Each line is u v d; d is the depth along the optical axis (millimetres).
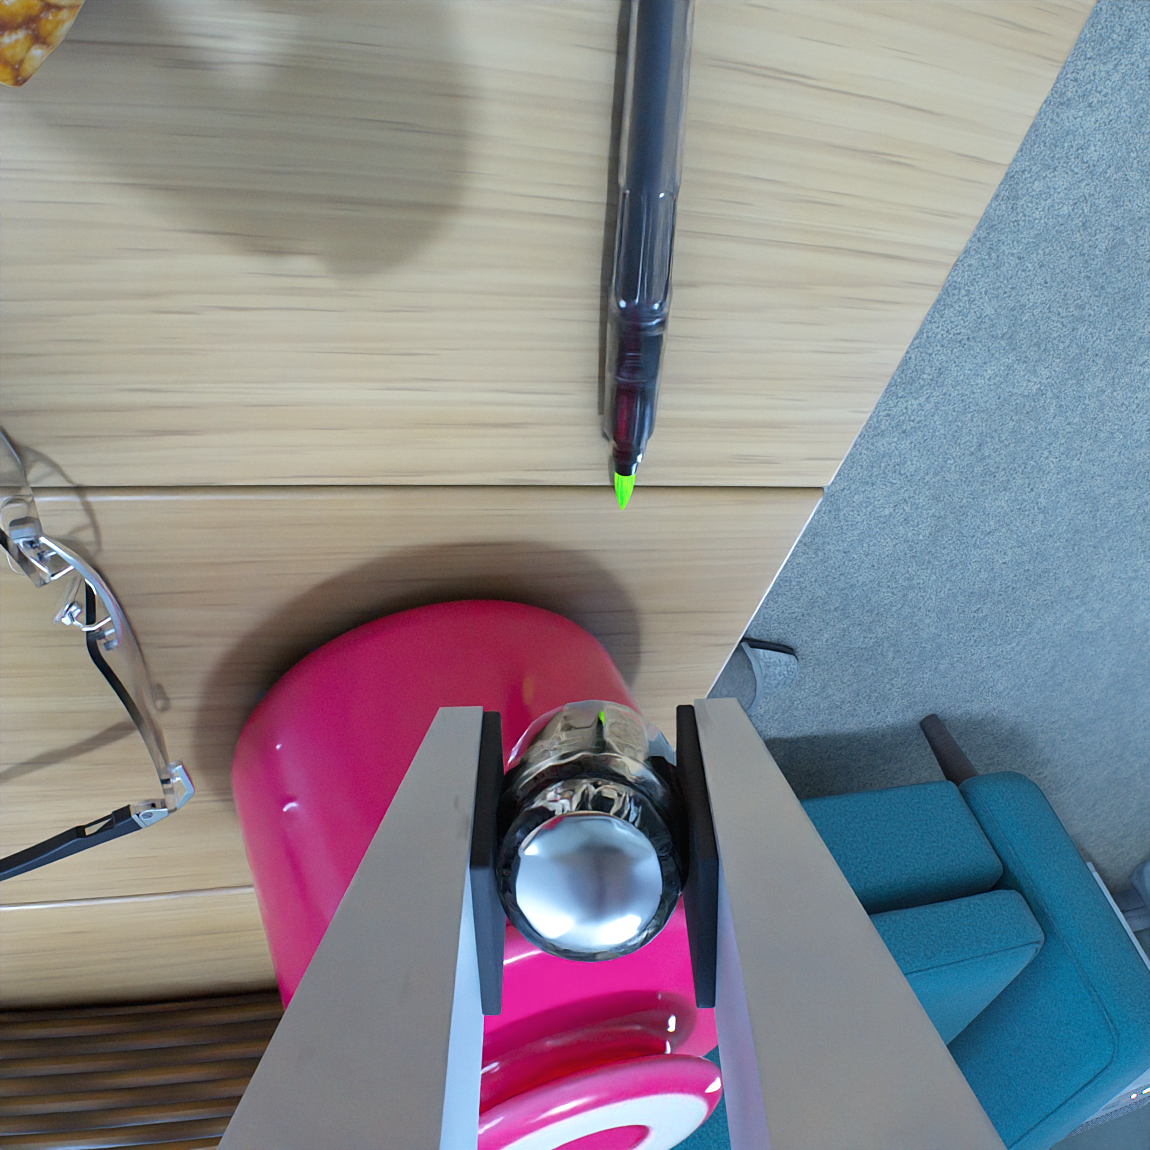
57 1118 355
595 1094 253
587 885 145
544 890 146
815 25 238
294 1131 106
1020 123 269
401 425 274
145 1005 395
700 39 233
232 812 346
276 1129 106
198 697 311
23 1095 357
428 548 301
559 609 331
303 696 297
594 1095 253
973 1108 105
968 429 1608
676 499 317
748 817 148
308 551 290
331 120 221
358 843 272
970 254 1402
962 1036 1893
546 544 313
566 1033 265
